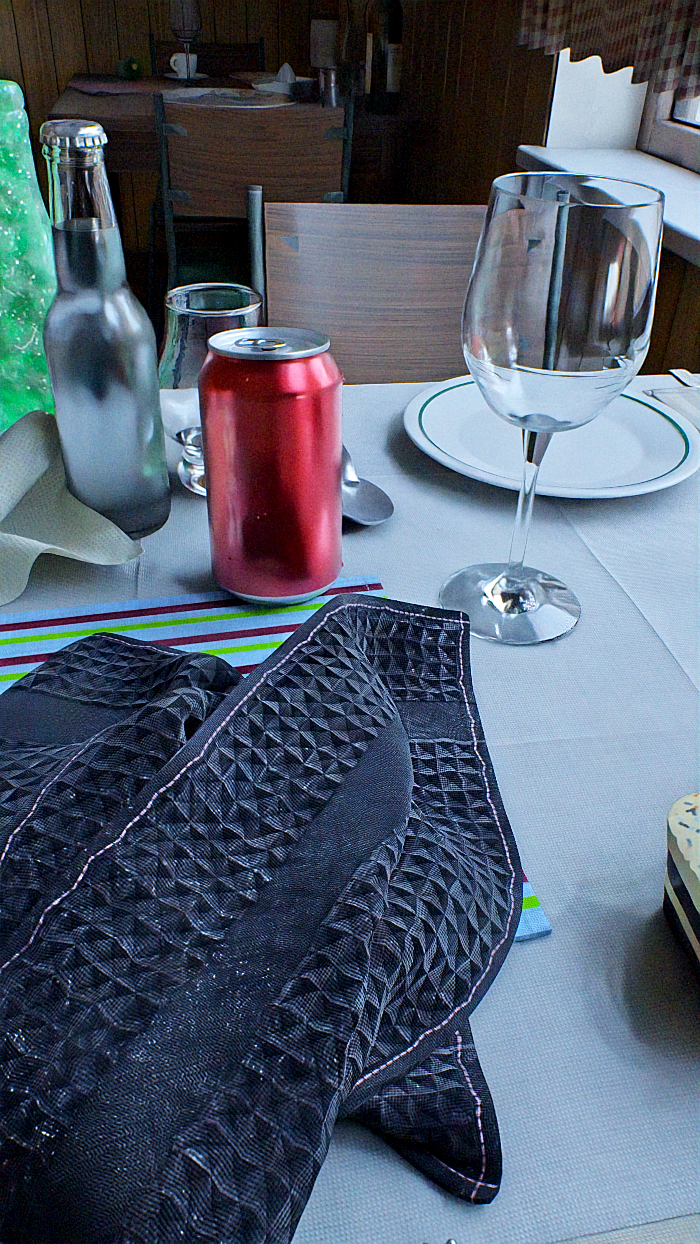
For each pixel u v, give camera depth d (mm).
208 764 283
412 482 569
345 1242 229
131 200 3320
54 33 2988
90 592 457
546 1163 246
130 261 3428
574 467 580
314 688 321
